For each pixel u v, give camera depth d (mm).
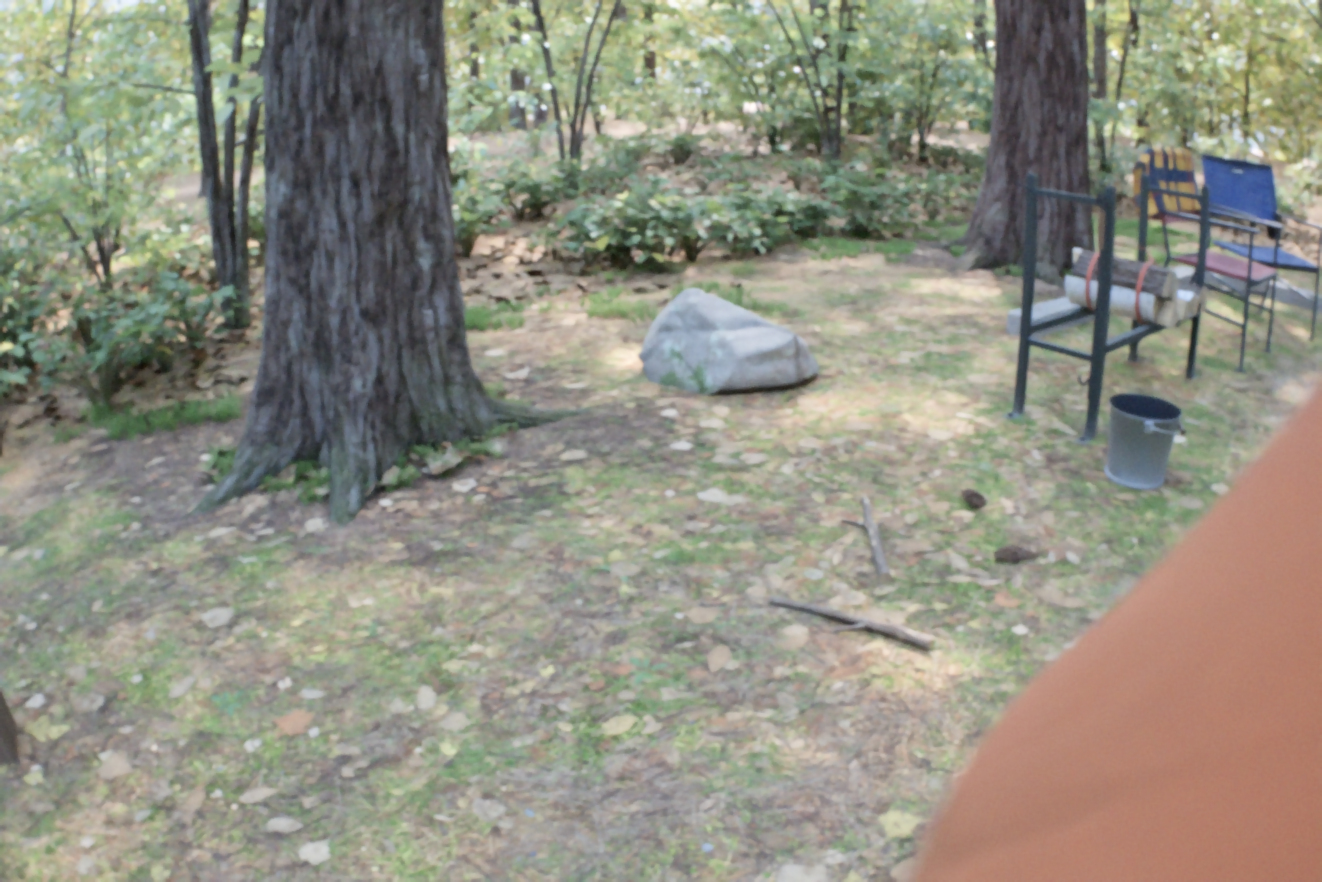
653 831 1185
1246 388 2881
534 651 1629
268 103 2174
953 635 1604
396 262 2364
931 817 1164
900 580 1807
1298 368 3131
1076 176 4747
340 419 2357
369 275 2308
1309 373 3057
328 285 2305
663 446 2557
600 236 5027
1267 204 3812
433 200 2378
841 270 4946
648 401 2926
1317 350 3406
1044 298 4267
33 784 1161
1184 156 3378
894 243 5724
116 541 2063
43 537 2084
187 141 13839
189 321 3610
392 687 1520
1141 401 2226
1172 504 2036
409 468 2456
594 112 13729
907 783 1238
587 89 7960
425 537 2075
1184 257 3285
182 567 1934
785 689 1489
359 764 1318
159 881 1018
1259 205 3825
